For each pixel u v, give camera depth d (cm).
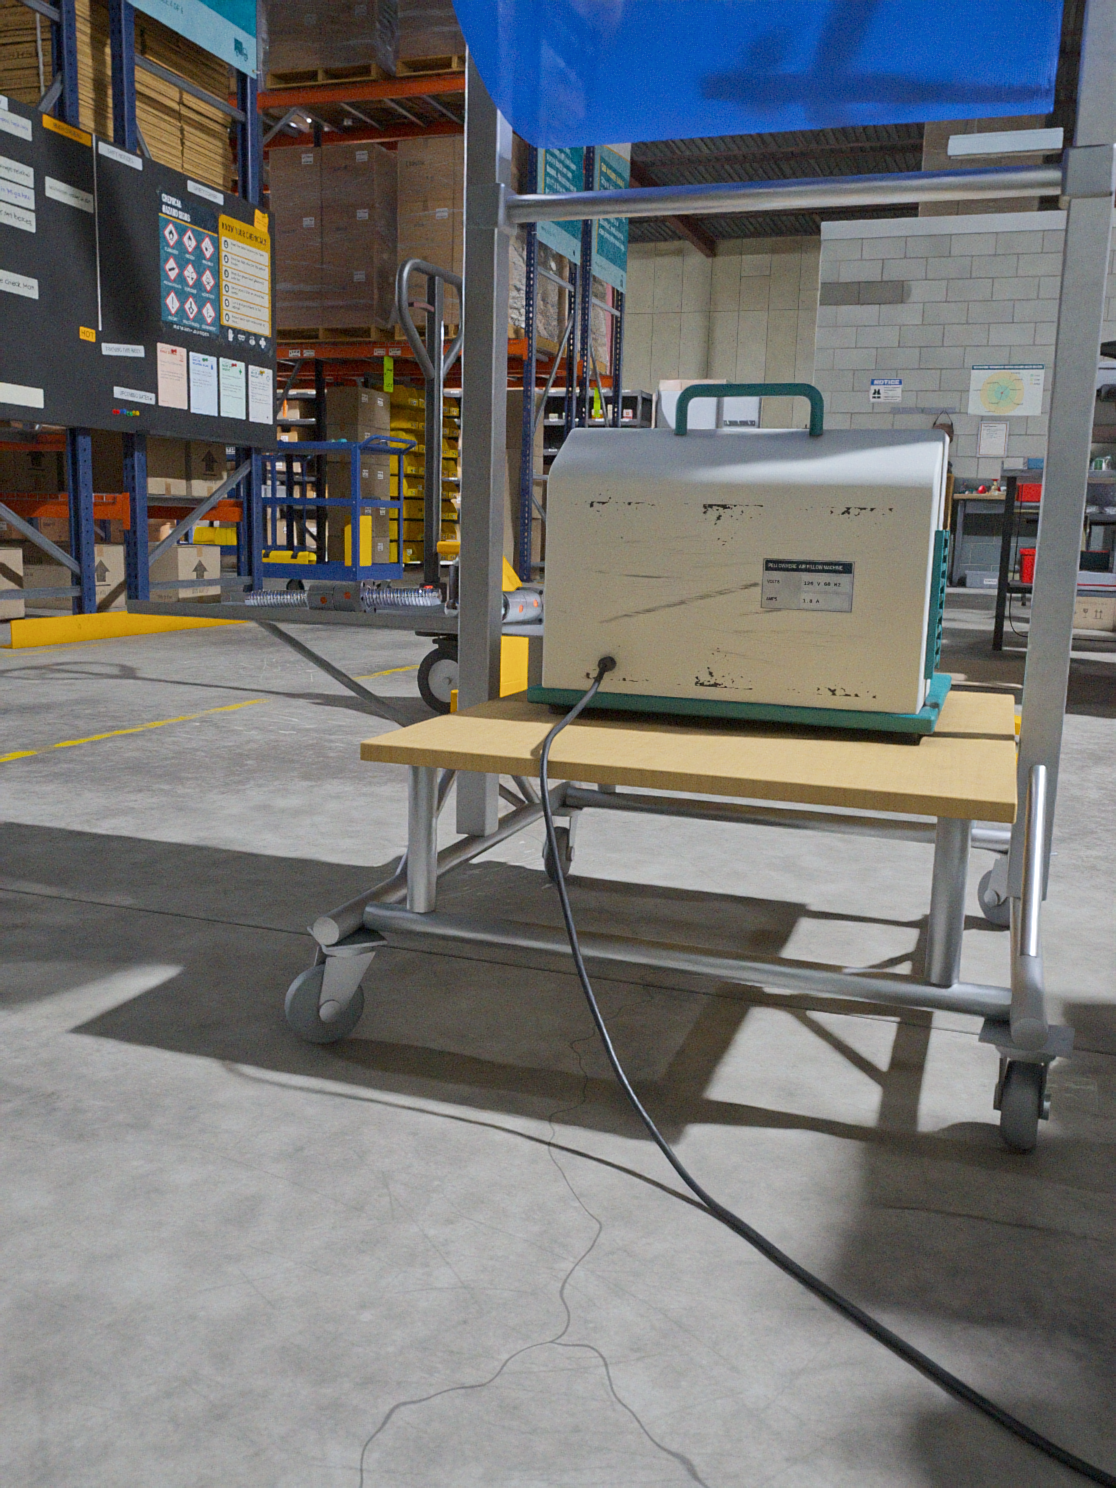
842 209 2174.1
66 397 535.4
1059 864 197.5
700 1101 112.7
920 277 1199.1
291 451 724.3
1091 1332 81.6
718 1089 115.2
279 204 1067.0
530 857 192.7
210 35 615.3
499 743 117.7
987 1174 101.3
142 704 333.2
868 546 121.8
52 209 518.9
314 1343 78.3
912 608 121.3
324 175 1049.8
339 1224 91.5
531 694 135.0
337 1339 78.8
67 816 210.1
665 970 113.3
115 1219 91.3
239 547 712.3
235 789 234.2
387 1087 113.7
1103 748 307.0
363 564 714.4
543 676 134.8
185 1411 72.1
